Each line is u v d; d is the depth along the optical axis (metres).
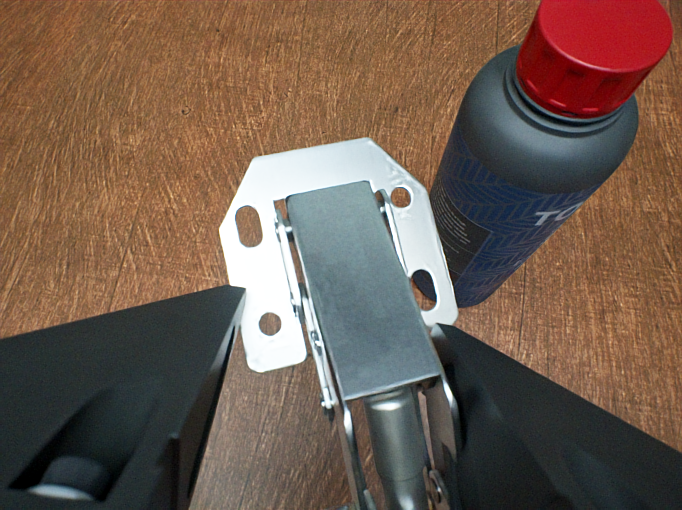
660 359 0.259
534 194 0.145
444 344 0.091
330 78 0.341
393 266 0.087
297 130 0.324
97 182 0.311
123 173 0.314
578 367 0.258
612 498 0.054
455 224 0.186
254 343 0.100
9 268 0.289
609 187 0.301
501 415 0.065
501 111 0.137
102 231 0.297
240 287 0.094
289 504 0.235
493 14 0.362
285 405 0.254
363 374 0.076
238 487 0.239
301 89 0.338
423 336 0.079
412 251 0.107
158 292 0.280
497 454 0.064
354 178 0.108
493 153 0.141
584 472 0.057
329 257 0.088
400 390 0.080
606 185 0.302
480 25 0.358
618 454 0.060
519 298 0.274
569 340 0.264
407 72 0.342
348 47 0.352
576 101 0.121
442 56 0.347
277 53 0.352
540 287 0.276
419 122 0.324
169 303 0.078
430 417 0.087
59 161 0.319
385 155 0.109
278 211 0.095
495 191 0.152
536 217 0.158
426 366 0.077
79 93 0.341
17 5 0.378
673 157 0.309
